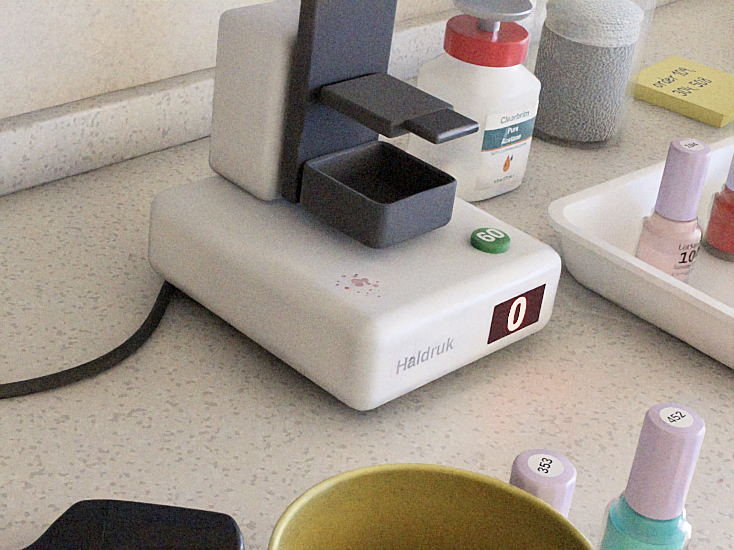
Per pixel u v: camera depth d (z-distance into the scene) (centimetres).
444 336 59.8
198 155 80.2
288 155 62.9
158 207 64.5
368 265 60.9
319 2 59.2
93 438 56.2
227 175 65.8
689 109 94.5
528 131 79.4
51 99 74.7
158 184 76.4
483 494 45.4
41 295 65.1
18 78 72.5
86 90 76.2
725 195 75.2
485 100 75.9
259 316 61.0
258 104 62.8
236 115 64.1
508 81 76.9
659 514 49.8
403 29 92.1
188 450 56.3
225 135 65.1
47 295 65.1
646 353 67.2
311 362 59.3
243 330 62.3
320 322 58.2
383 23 62.7
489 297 61.3
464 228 65.1
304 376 61.9
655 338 68.5
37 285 65.8
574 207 72.6
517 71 77.6
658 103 95.8
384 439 58.6
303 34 60.1
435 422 60.1
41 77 73.6
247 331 62.0
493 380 63.5
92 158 76.4
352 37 61.6
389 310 57.9
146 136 78.7
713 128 93.5
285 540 42.3
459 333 60.6
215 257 62.1
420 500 45.8
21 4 70.8
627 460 59.4
